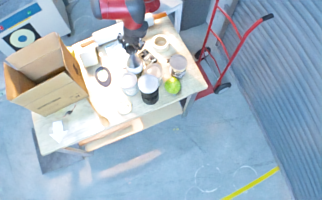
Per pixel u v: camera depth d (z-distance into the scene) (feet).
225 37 6.696
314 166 4.455
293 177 5.571
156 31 4.404
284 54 4.397
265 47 4.954
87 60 3.963
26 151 6.299
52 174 6.077
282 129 5.465
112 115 3.795
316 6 2.973
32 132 6.269
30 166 6.132
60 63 3.798
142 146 6.432
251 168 6.169
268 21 4.448
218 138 6.507
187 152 6.370
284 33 4.113
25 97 2.820
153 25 4.459
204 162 6.263
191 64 4.137
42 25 6.445
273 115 5.721
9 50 6.549
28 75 3.575
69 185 5.980
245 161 6.249
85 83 4.007
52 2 5.814
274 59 4.806
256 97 6.302
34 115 3.783
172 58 3.745
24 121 6.656
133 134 6.556
